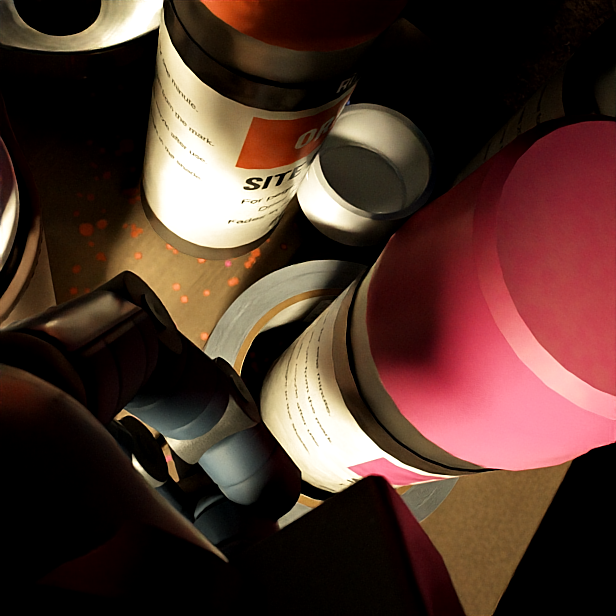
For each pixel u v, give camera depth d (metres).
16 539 0.063
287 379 0.272
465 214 0.149
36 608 0.059
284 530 0.082
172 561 0.069
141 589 0.064
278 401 0.283
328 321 0.231
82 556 0.065
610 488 1.225
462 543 0.352
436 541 0.350
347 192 0.386
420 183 0.363
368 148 0.384
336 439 0.236
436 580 0.072
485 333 0.143
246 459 0.165
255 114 0.240
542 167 0.148
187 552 0.071
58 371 0.092
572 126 0.152
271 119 0.242
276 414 0.288
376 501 0.077
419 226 0.176
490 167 0.149
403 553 0.068
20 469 0.068
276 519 0.173
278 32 0.200
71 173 0.363
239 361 0.307
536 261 0.141
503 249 0.140
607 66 0.242
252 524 0.166
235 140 0.256
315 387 0.236
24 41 0.350
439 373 0.162
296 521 0.082
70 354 0.099
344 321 0.210
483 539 0.355
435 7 0.717
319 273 0.326
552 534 1.181
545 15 1.423
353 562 0.070
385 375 0.180
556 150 0.150
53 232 0.352
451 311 0.151
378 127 0.370
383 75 0.420
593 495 1.215
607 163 0.152
